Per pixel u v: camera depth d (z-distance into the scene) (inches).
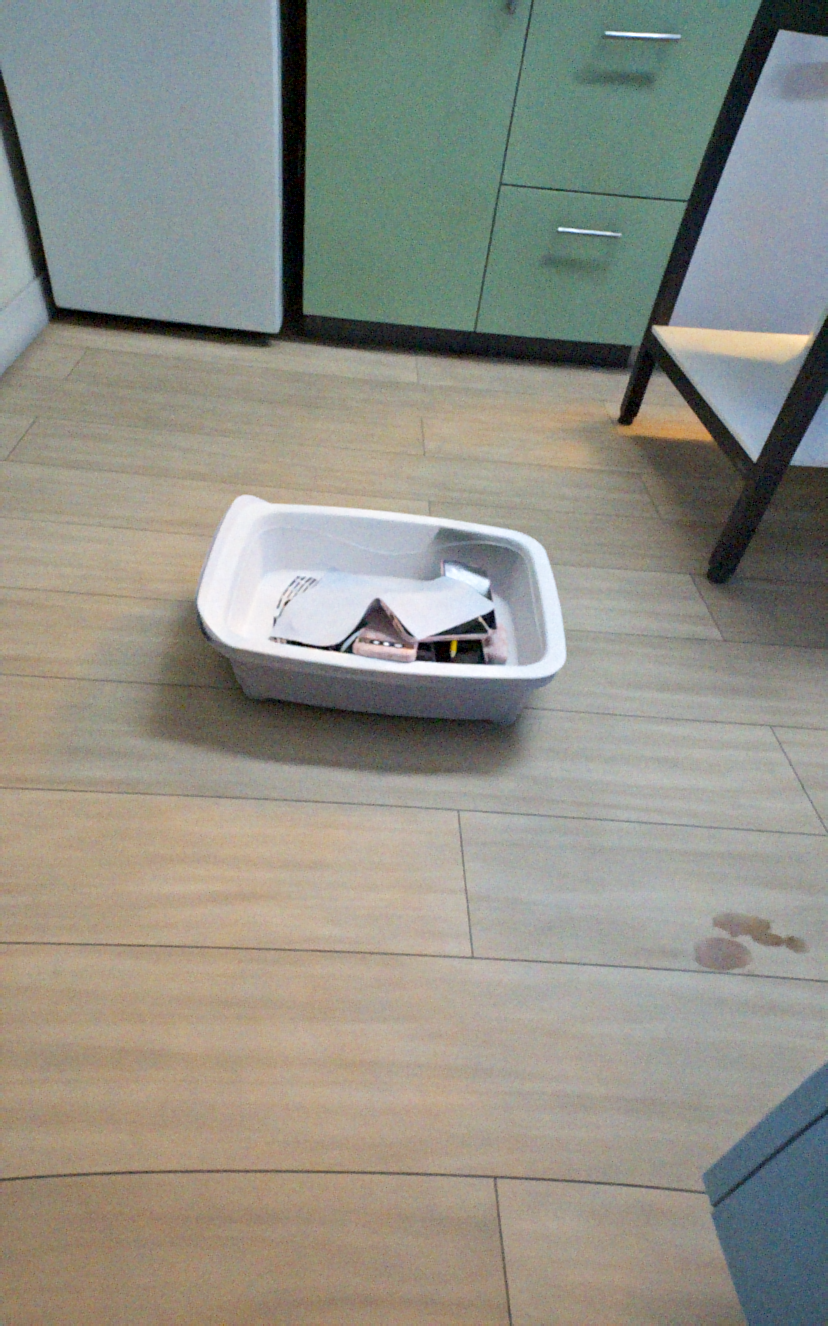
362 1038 29.72
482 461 66.42
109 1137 26.72
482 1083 29.00
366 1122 27.69
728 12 65.90
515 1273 25.25
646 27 65.99
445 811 37.98
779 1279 20.66
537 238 75.07
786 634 51.83
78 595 47.58
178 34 64.38
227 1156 26.59
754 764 42.59
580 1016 31.22
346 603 45.69
